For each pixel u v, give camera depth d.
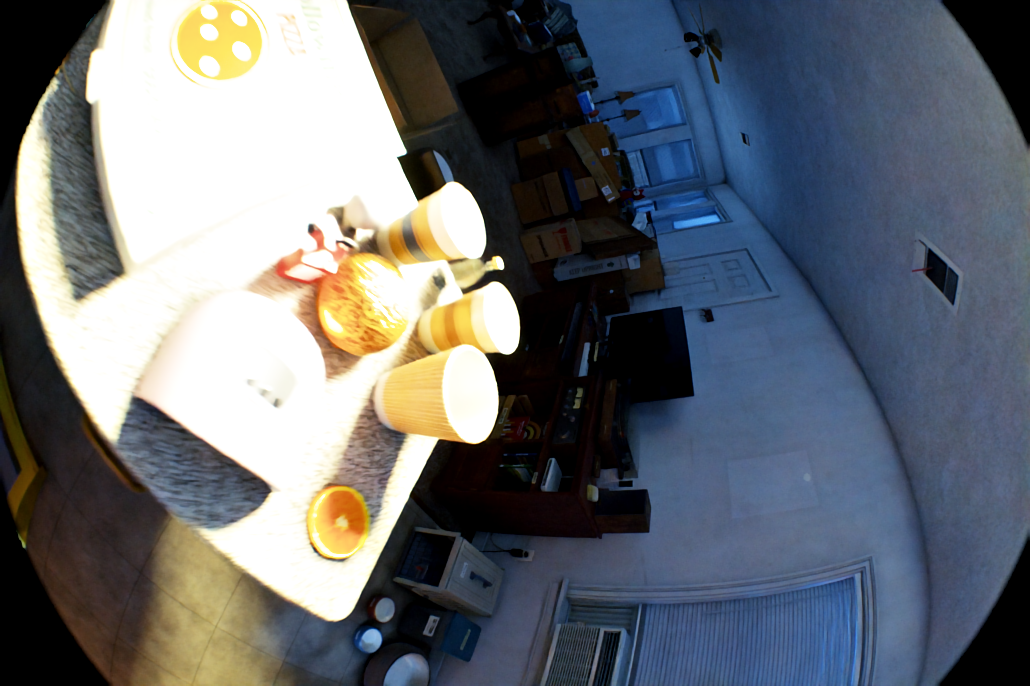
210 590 0.703
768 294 2.824
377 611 1.278
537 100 2.582
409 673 1.254
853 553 1.100
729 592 1.276
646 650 1.231
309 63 0.293
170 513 0.679
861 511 1.231
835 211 1.873
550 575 1.700
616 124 5.485
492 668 1.342
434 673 1.357
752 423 1.973
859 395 1.731
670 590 1.403
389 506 0.401
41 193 0.069
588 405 1.839
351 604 0.312
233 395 0.211
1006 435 0.396
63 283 0.113
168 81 0.149
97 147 0.113
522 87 2.488
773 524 1.448
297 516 0.291
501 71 2.446
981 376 0.611
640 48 4.579
